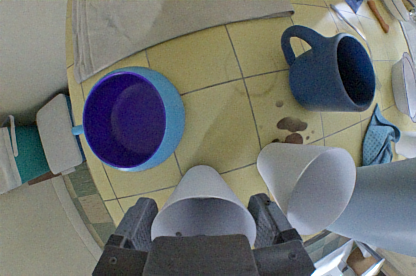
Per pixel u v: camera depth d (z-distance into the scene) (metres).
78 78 0.170
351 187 0.097
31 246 0.538
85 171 1.143
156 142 0.187
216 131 0.192
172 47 0.176
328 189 0.123
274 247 0.057
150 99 0.179
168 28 0.166
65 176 1.150
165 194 0.203
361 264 1.094
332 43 0.095
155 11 0.162
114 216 0.209
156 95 0.178
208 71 0.181
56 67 0.403
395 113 0.191
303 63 0.142
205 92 0.185
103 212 1.203
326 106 0.136
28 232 0.573
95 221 1.221
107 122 0.174
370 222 0.067
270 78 0.182
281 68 0.180
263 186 0.204
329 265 1.132
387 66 0.174
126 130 0.184
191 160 0.197
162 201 0.205
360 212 0.080
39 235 0.664
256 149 0.196
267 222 0.082
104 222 1.220
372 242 0.062
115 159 0.158
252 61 0.180
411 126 0.197
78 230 1.102
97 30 0.162
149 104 0.180
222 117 0.190
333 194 0.115
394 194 0.051
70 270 0.774
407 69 0.147
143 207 0.099
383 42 0.165
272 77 0.182
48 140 0.551
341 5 0.158
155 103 0.180
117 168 0.132
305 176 0.160
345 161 0.100
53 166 0.573
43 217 0.782
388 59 0.171
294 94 0.176
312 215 0.119
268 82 0.183
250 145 0.195
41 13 0.160
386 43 0.164
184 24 0.166
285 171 0.112
